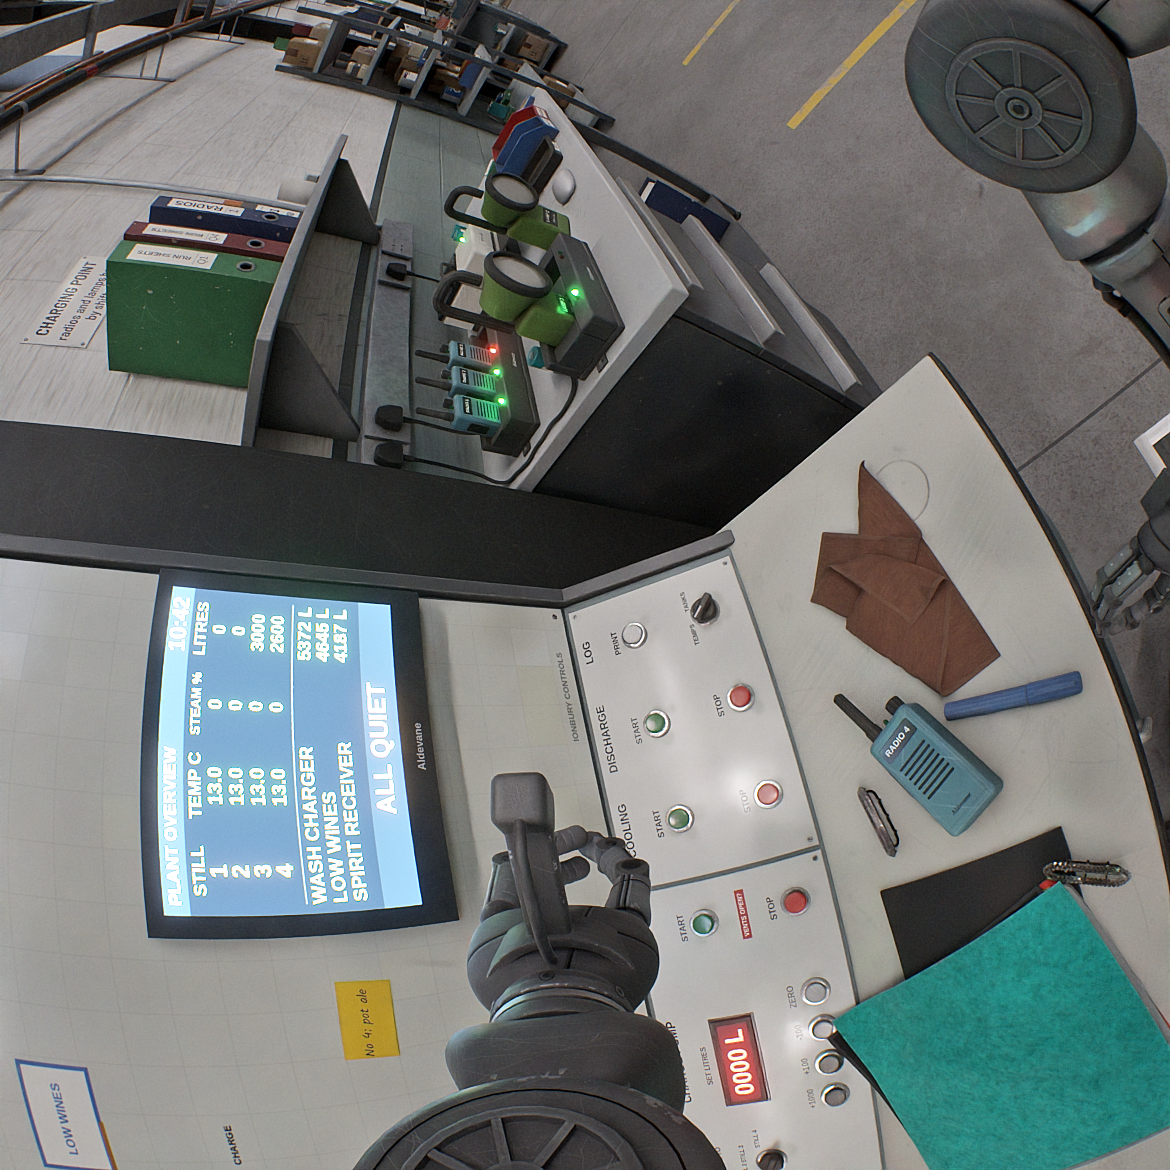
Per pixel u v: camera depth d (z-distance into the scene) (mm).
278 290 696
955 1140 271
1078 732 314
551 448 897
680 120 1982
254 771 419
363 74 1975
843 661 520
